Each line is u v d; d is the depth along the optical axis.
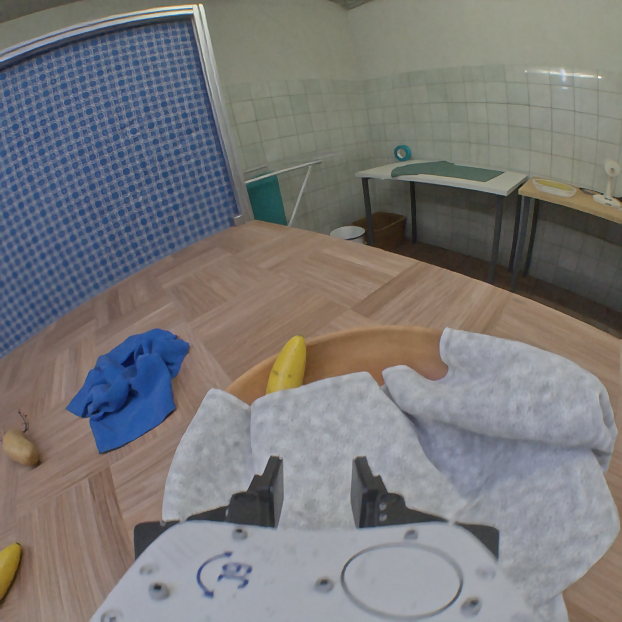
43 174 0.529
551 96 0.904
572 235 1.251
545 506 0.099
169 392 0.348
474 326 0.362
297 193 1.967
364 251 0.622
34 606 0.094
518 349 0.168
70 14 0.565
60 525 0.189
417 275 0.501
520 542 0.094
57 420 0.340
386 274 0.523
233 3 1.045
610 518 0.063
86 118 0.546
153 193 0.790
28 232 0.557
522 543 0.093
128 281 0.794
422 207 2.189
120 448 0.293
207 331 0.480
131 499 0.232
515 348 0.172
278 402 0.214
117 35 0.464
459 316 0.386
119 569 0.159
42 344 0.583
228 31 1.144
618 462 0.136
